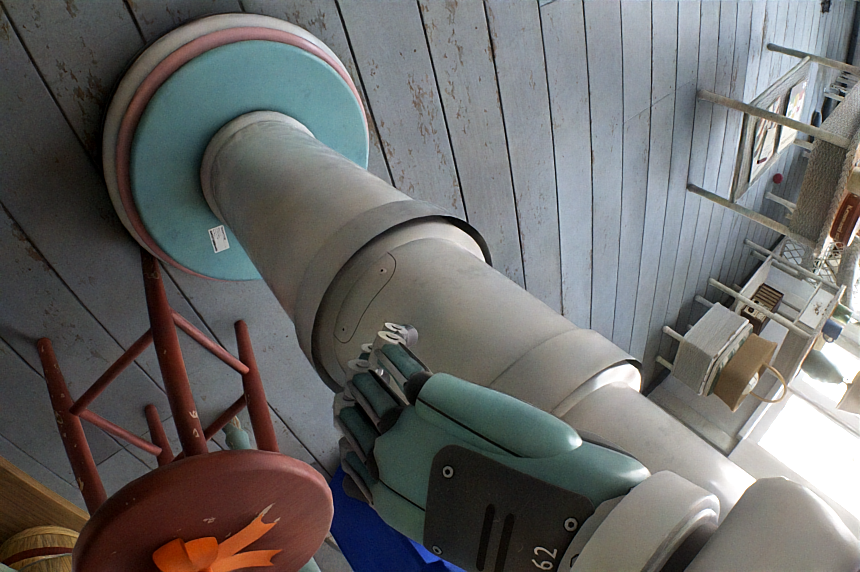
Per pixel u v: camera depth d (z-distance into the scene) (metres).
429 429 0.116
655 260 1.825
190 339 0.836
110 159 0.549
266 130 0.523
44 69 0.514
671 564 0.075
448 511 0.108
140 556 0.398
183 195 0.571
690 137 1.557
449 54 0.868
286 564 0.543
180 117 0.525
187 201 0.578
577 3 0.979
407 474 0.117
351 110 0.651
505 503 0.098
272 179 0.429
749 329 2.093
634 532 0.078
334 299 0.315
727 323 2.147
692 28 1.276
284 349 0.975
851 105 1.224
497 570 0.100
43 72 0.515
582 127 1.186
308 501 0.504
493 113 0.997
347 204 0.359
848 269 2.082
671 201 1.680
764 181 2.303
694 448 0.197
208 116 0.544
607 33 1.078
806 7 1.754
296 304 0.335
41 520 0.595
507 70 0.963
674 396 2.475
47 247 0.618
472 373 0.240
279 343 0.961
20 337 0.643
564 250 1.394
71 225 0.627
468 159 1.019
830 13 1.994
